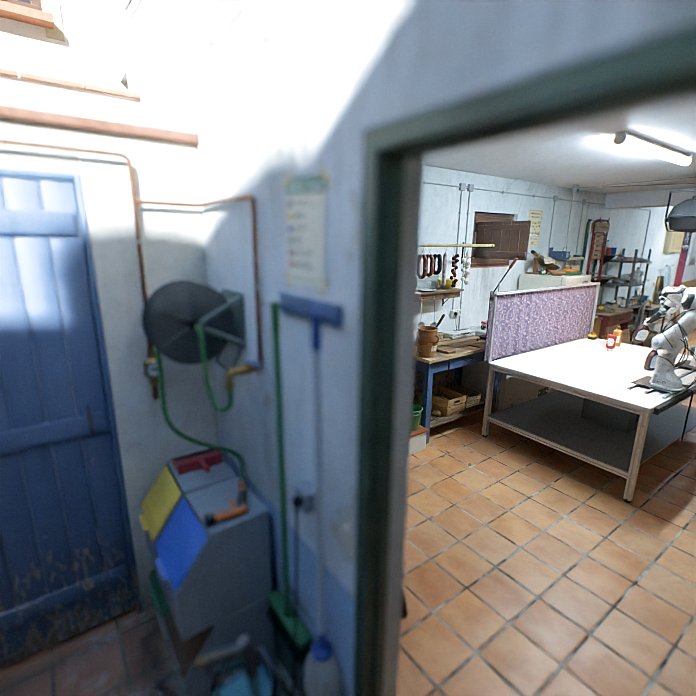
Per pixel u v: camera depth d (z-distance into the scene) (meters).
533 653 1.890
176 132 1.698
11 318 1.539
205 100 1.637
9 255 1.499
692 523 2.777
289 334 1.340
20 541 1.707
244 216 1.493
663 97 0.520
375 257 0.955
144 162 1.679
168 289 1.590
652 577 2.326
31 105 2.185
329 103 1.003
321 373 1.212
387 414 1.069
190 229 1.836
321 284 1.137
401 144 0.840
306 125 1.095
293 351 1.334
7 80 2.112
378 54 0.849
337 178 1.019
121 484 1.886
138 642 1.922
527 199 4.919
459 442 3.862
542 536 2.640
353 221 0.992
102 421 1.779
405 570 2.357
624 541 2.604
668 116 2.309
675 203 5.378
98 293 1.682
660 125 2.489
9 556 1.695
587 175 4.375
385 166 0.918
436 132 0.760
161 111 2.140
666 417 3.882
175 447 2.002
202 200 1.827
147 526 1.783
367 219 0.950
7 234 1.483
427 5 0.737
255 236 1.393
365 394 1.051
